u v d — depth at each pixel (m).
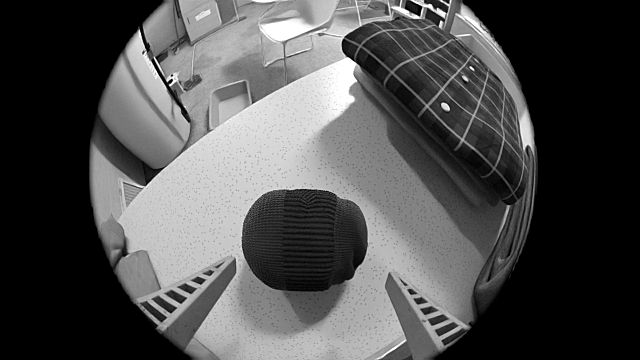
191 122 1.327
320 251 0.108
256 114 0.216
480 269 0.139
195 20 1.547
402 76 0.142
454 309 0.124
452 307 0.126
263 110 0.218
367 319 0.134
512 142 0.107
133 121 0.713
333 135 0.204
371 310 0.138
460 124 0.130
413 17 1.679
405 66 0.143
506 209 0.163
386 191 0.180
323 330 0.131
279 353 0.119
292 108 0.218
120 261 0.114
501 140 0.108
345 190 0.181
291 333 0.130
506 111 0.148
